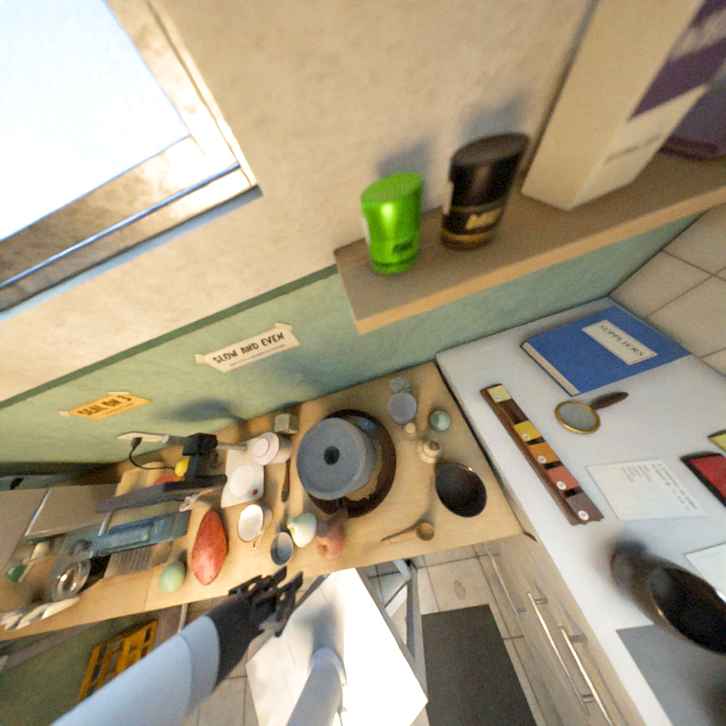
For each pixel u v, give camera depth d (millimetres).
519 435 482
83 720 160
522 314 590
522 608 690
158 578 612
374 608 546
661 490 391
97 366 395
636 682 306
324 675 478
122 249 289
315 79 175
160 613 1117
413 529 504
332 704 444
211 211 266
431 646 924
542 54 191
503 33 176
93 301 290
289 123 192
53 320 300
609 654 324
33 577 731
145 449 837
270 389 636
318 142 207
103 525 735
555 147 197
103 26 170
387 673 487
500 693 817
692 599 318
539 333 609
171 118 216
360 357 592
